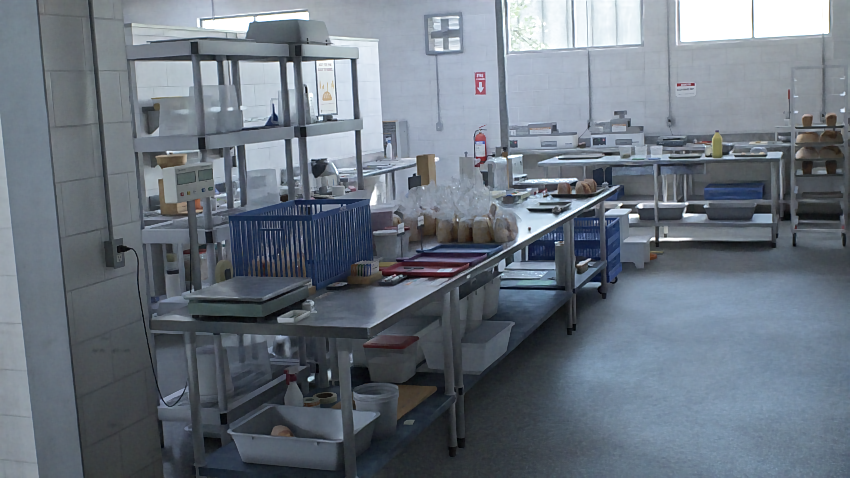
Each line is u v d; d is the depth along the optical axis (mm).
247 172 9827
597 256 8394
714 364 6228
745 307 7713
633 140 12687
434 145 14225
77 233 3953
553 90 13540
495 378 6174
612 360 6439
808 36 12429
